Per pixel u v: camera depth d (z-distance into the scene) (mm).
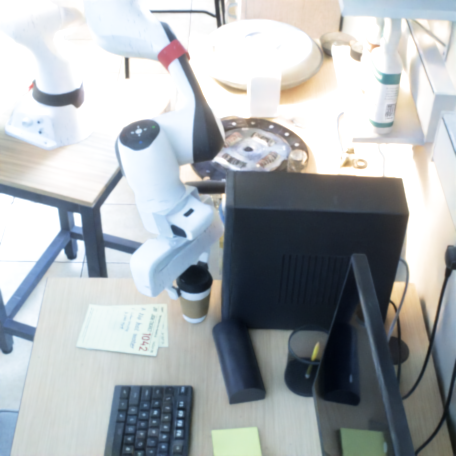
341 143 1925
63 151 1949
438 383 1456
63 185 1854
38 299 2545
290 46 2097
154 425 1304
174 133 1342
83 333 1470
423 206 1592
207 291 1440
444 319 1430
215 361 1434
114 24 1358
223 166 1814
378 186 1331
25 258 2679
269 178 1340
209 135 1342
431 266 1525
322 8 2580
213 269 1826
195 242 1418
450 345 1388
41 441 1301
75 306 1523
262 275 1388
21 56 3087
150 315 1506
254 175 1345
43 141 1964
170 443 1284
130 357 1436
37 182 1860
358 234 1316
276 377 1410
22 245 2725
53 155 1937
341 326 1094
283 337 1478
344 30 2599
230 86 2100
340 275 1381
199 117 1342
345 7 1272
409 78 1549
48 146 1947
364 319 986
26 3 1715
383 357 932
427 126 1409
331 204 1294
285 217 1296
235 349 1407
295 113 2014
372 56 1522
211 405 1364
